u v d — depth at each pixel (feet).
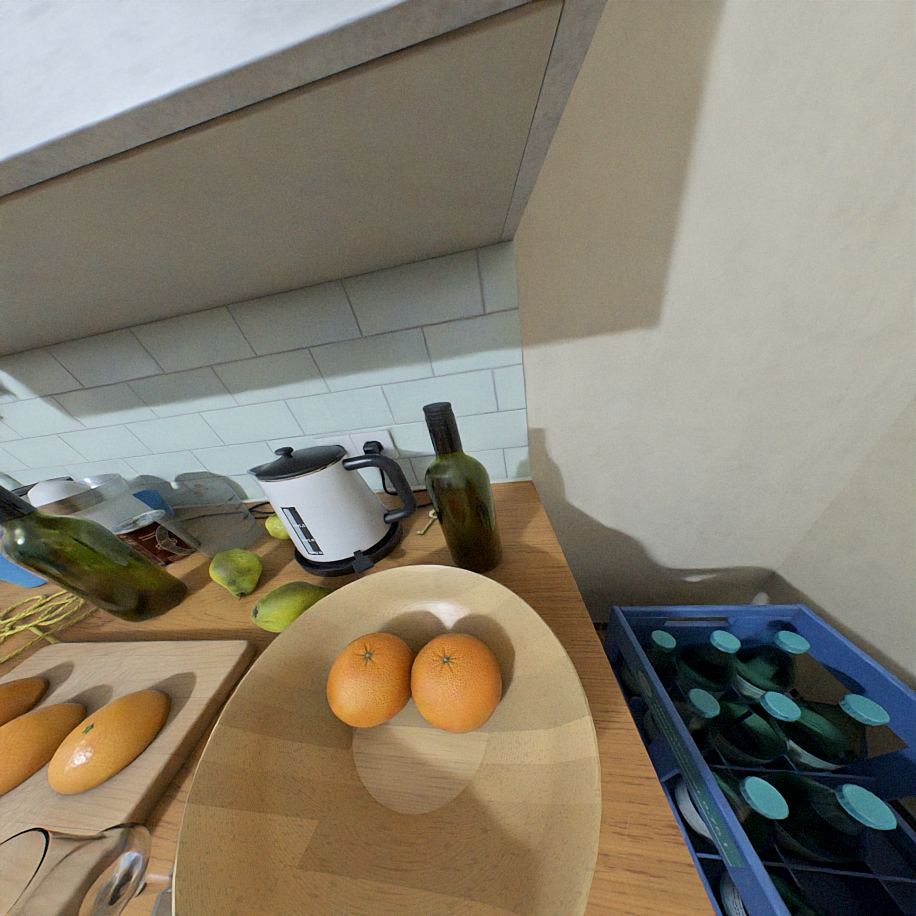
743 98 0.944
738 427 1.646
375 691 0.702
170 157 0.485
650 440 1.745
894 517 1.613
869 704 1.174
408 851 0.553
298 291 1.394
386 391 1.678
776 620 1.600
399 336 1.482
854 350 1.360
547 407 1.671
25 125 0.419
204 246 0.813
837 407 1.529
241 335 1.549
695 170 1.051
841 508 1.857
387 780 0.670
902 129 0.955
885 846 1.292
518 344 1.457
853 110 0.940
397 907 0.481
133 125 0.423
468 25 0.368
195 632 1.185
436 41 0.378
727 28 0.868
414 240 1.032
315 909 0.481
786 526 2.078
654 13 0.863
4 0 0.352
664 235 1.168
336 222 0.804
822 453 1.701
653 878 0.510
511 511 1.635
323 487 1.185
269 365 1.641
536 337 1.445
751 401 1.549
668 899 0.490
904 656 1.669
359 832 0.585
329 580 1.346
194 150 0.479
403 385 1.646
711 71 0.918
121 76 0.382
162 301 1.237
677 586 2.644
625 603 2.899
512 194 0.819
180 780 0.743
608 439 1.766
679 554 2.368
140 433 2.039
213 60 0.367
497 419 1.728
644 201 1.112
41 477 2.437
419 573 1.023
